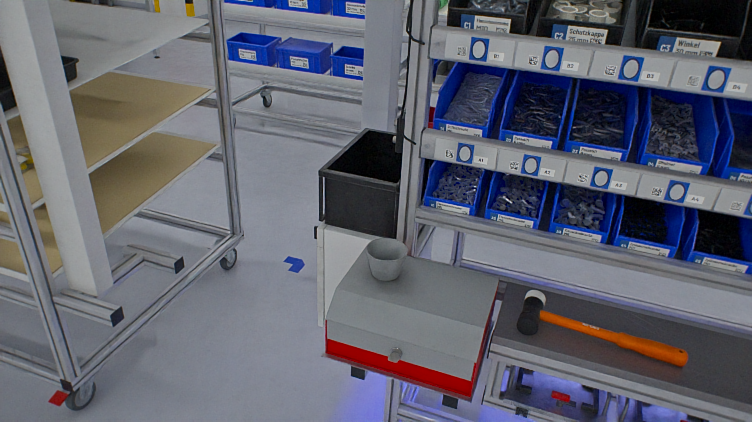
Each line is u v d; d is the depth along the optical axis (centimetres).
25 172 156.7
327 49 342.3
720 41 90.8
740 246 113.7
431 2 101.0
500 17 100.8
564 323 107.0
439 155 111.1
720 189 95.8
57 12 201.7
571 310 114.0
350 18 317.6
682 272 107.6
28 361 168.7
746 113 120.4
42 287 145.7
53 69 122.5
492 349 108.0
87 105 193.0
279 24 331.4
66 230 141.4
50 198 137.8
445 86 117.2
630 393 101.5
